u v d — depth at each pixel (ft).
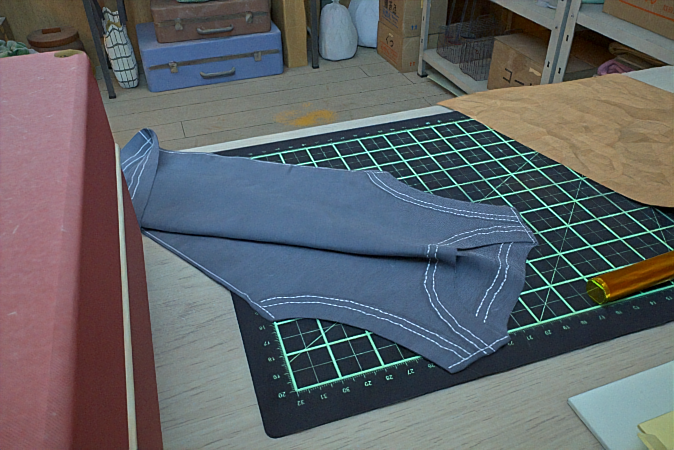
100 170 0.833
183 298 1.190
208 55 8.250
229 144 1.728
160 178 1.491
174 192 1.453
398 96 8.028
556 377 1.008
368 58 9.247
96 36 7.633
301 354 1.051
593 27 5.044
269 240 1.290
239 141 1.743
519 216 1.373
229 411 0.965
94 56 9.133
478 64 7.288
